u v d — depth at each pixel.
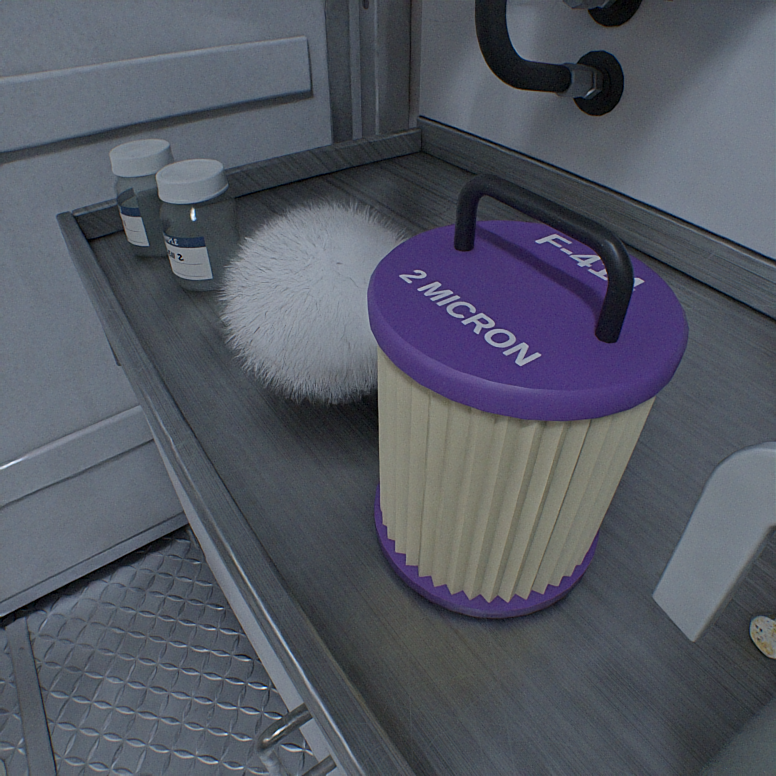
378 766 0.155
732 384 0.331
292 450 0.289
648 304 0.171
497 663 0.205
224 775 0.612
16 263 0.524
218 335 0.366
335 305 0.268
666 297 0.174
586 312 0.166
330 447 0.291
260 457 0.285
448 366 0.146
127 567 0.822
